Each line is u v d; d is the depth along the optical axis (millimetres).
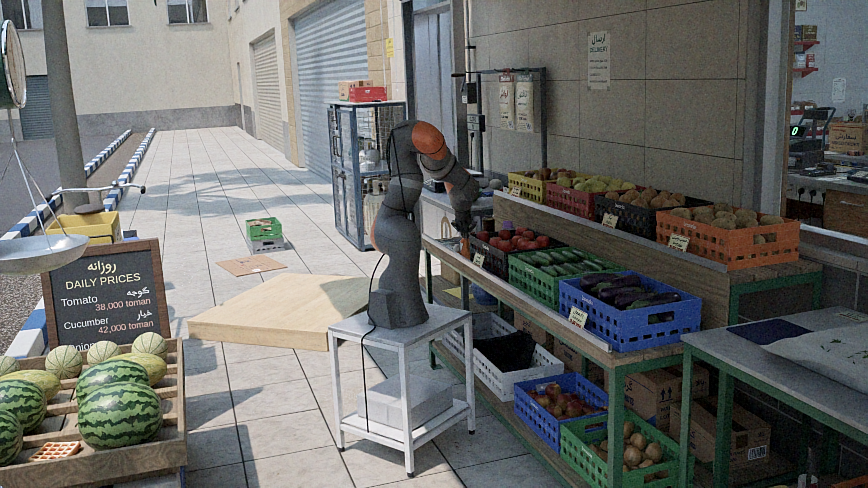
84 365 3155
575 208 3407
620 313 2288
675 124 3188
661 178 3329
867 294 2344
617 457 2344
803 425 2584
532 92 4209
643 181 3465
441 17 6464
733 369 2028
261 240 7090
